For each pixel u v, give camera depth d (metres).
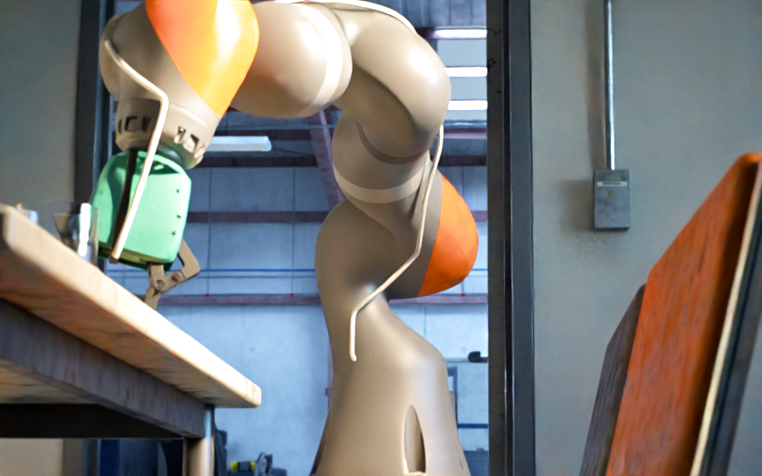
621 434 1.414
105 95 3.430
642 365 1.367
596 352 3.229
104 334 1.380
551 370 3.227
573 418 3.208
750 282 1.018
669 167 3.289
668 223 3.268
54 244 1.081
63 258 1.105
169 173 1.660
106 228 1.628
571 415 3.209
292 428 28.564
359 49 2.011
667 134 3.301
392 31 2.023
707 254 1.098
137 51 1.677
